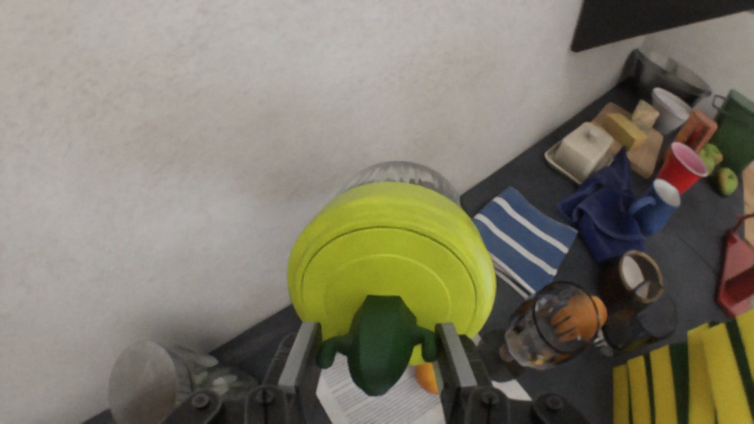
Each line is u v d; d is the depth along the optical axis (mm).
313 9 154
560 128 595
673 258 356
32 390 148
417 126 296
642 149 520
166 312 236
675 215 414
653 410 175
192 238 209
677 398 151
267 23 144
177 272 218
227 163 191
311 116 211
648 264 311
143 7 93
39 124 85
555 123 575
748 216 293
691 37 560
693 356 163
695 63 594
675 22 215
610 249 381
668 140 576
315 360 96
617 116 540
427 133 314
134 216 162
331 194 285
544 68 381
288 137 211
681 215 412
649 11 238
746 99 416
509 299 355
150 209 169
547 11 289
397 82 239
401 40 210
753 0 120
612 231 385
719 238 363
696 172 332
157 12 100
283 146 213
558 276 368
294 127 208
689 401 142
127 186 147
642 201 337
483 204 461
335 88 207
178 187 175
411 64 234
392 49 212
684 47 602
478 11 231
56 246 124
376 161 294
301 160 234
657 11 228
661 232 393
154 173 156
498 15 249
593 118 628
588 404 251
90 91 99
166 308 233
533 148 548
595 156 440
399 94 250
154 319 230
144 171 150
